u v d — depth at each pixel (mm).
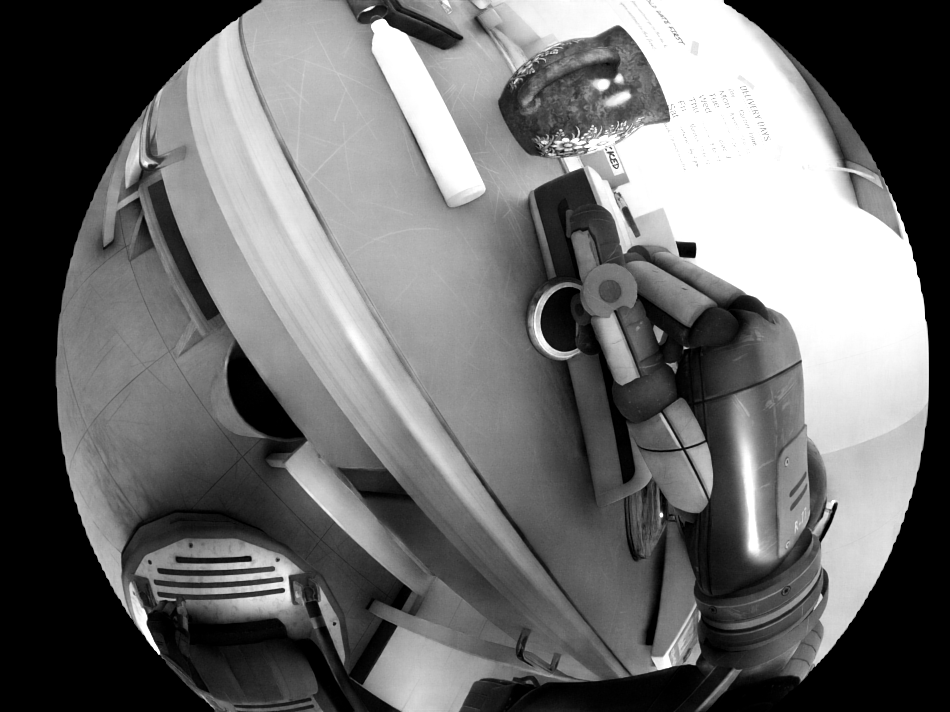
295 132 75
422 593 790
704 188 469
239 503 617
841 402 528
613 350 98
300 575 487
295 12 64
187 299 426
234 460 633
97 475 312
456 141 118
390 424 103
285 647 358
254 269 88
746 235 479
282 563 472
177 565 312
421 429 101
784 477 79
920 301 227
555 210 200
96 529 242
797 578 70
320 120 83
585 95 179
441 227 129
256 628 363
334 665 392
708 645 99
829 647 171
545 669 306
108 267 379
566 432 194
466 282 137
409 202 115
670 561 376
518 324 168
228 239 134
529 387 165
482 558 138
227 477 609
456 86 169
